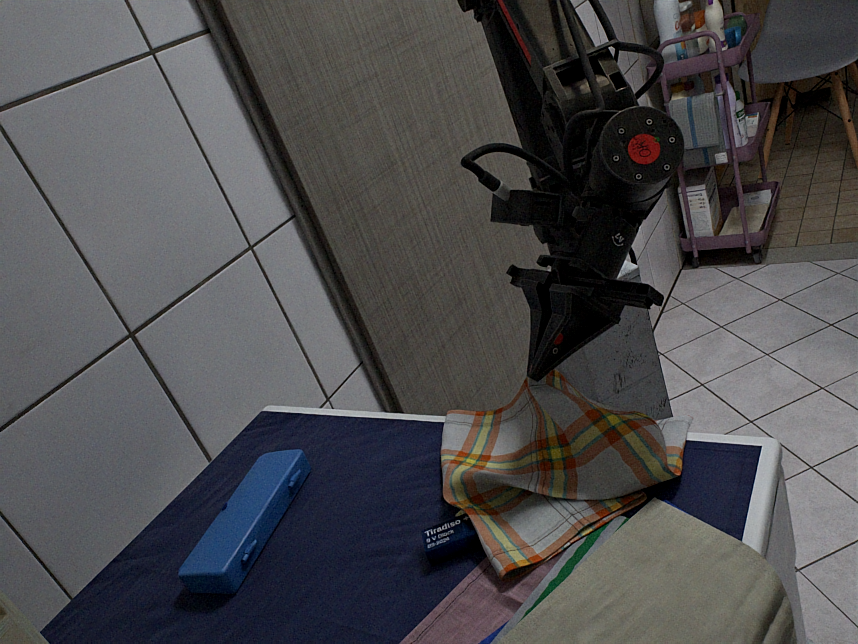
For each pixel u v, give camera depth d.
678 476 0.565
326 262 1.020
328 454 0.758
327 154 0.999
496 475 0.597
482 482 0.598
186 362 0.836
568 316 0.571
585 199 0.589
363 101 1.055
